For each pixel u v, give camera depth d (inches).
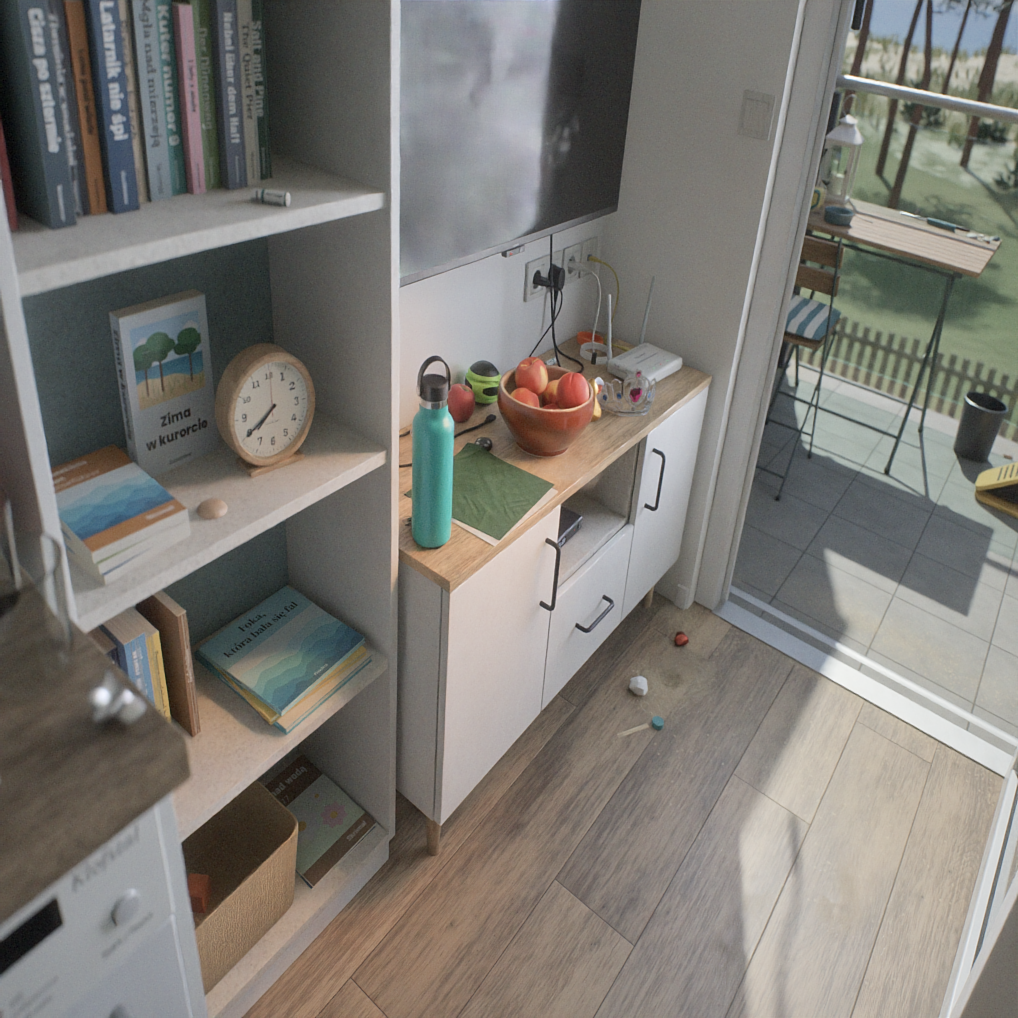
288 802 64.67
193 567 40.40
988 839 71.59
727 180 77.92
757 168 75.84
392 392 48.58
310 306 50.97
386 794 62.32
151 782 25.28
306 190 42.37
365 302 47.63
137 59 35.59
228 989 53.32
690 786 74.99
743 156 76.33
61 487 40.88
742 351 83.99
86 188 35.31
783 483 117.35
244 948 54.66
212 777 47.95
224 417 44.20
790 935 64.25
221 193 40.42
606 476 78.05
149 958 29.19
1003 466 124.58
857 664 90.66
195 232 35.21
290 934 56.72
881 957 63.33
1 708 26.15
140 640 44.45
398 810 70.01
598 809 71.99
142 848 27.19
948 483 126.30
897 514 117.37
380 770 61.88
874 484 123.81
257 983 56.03
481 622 58.04
